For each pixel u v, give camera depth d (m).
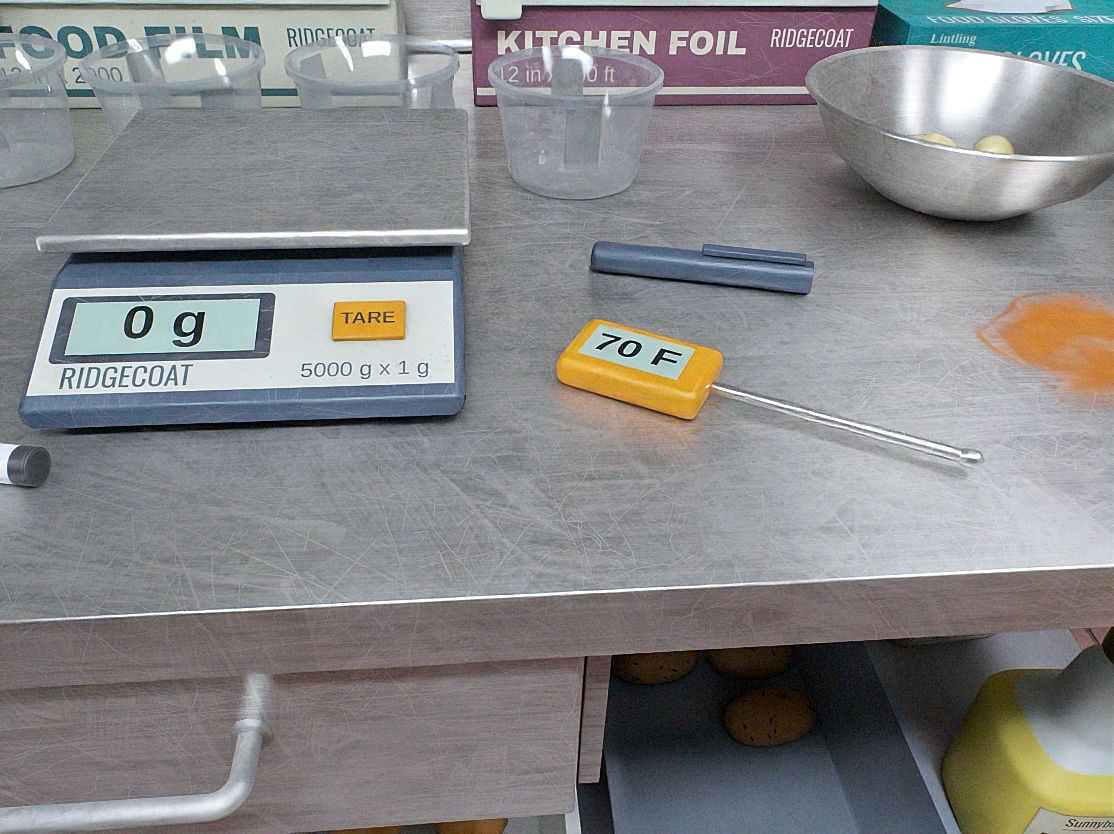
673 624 0.362
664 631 0.365
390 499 0.384
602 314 0.508
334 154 0.518
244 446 0.410
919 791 0.825
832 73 0.664
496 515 0.378
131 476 0.392
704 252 0.526
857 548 0.368
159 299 0.431
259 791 0.432
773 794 0.962
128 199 0.464
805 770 0.985
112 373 0.409
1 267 0.534
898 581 0.358
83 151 0.675
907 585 0.360
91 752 0.401
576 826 0.777
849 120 0.566
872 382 0.462
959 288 0.542
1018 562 0.364
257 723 0.395
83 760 0.404
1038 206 0.568
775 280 0.523
